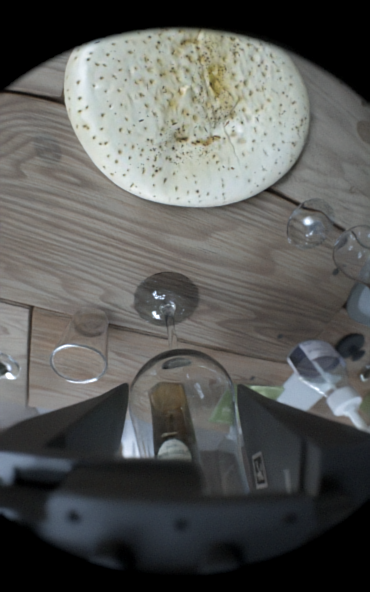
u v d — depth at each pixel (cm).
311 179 18.7
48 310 23.2
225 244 21.2
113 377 29.2
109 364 27.8
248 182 16.6
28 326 23.6
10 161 15.4
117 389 11.7
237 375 32.0
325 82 14.4
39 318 23.1
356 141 17.1
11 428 6.5
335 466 5.5
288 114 14.1
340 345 30.2
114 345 26.3
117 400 11.2
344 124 16.3
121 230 19.4
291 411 8.5
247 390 11.7
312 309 27.0
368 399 40.7
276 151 15.5
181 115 14.1
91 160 16.2
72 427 7.1
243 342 28.5
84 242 19.5
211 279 23.0
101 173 16.8
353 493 5.3
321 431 6.6
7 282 20.5
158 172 15.5
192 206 17.8
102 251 20.2
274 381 34.0
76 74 11.8
